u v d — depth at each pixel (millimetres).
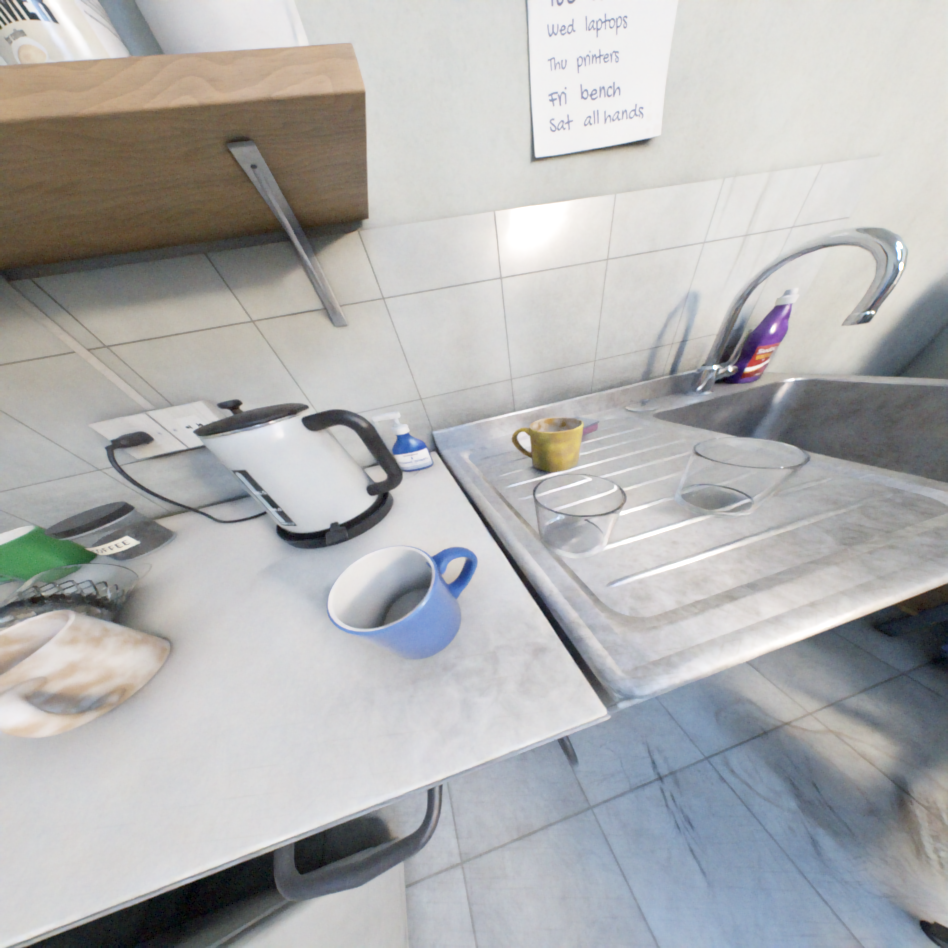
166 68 155
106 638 212
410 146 317
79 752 191
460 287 416
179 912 527
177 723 197
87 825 157
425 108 302
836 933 412
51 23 166
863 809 500
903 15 350
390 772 154
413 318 428
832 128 410
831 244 374
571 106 327
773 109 378
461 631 221
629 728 650
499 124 324
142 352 371
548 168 359
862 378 536
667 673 170
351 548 343
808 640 743
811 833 488
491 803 585
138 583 357
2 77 145
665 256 463
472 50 286
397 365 468
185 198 241
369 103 291
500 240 391
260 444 267
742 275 521
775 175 425
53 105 154
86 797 168
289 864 186
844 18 339
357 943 363
